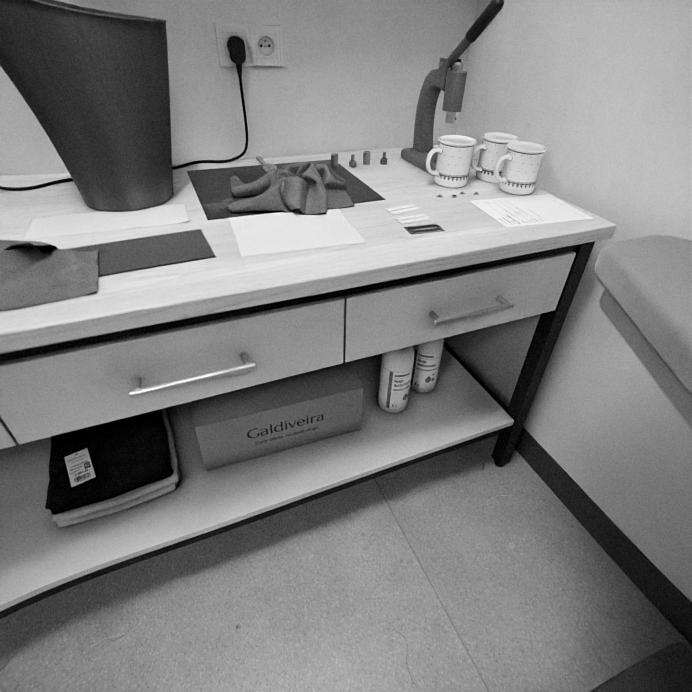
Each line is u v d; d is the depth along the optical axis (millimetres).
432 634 1009
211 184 994
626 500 1088
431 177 1102
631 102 874
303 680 931
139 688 921
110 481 978
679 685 896
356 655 970
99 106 735
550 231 859
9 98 935
